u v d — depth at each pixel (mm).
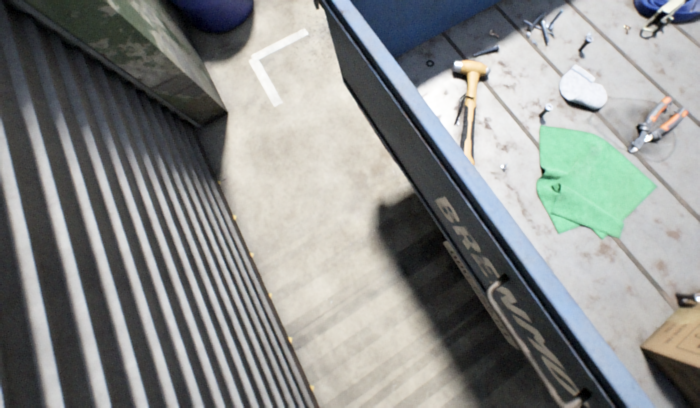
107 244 764
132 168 1016
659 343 670
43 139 743
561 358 494
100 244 726
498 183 828
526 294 461
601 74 930
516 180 830
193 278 977
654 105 892
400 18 815
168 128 1404
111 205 830
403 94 517
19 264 565
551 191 798
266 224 1534
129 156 1032
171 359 753
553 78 929
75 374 555
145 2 1400
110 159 945
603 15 1001
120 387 612
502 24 998
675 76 922
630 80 921
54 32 1025
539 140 863
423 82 934
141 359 682
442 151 484
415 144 598
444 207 656
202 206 1335
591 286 741
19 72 797
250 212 1555
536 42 966
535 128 877
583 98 870
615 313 721
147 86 1321
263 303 1352
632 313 721
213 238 1236
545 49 963
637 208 798
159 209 1036
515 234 440
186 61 1497
